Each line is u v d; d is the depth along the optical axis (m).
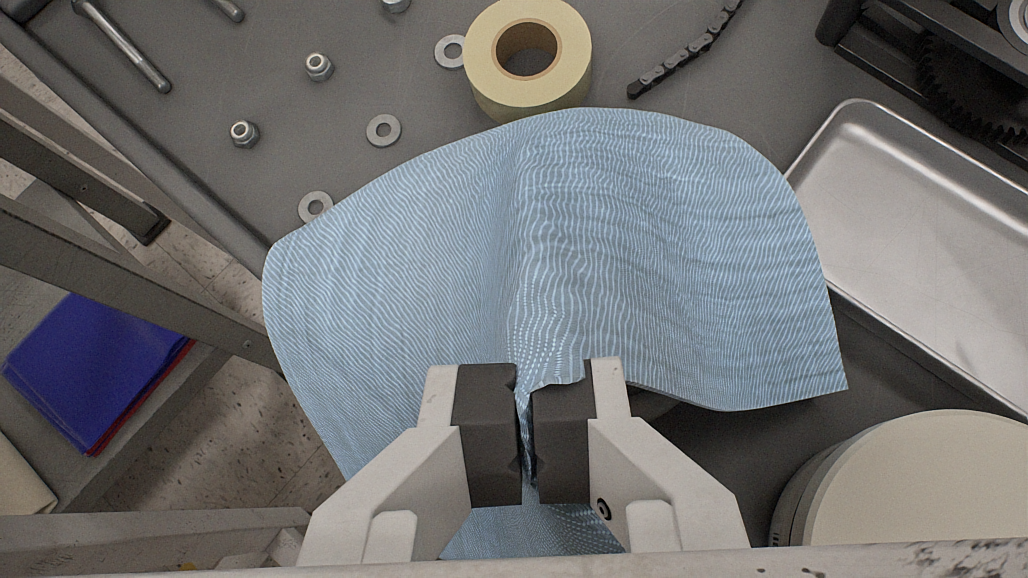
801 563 0.074
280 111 0.333
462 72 0.329
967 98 0.280
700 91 0.315
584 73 0.302
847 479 0.208
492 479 0.114
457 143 0.301
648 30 0.325
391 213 0.295
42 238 0.567
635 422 0.106
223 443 1.051
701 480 0.094
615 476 0.105
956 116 0.285
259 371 1.074
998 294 0.277
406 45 0.335
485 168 0.266
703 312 0.225
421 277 0.277
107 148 0.801
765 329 0.253
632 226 0.201
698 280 0.234
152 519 0.654
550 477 0.114
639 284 0.175
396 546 0.088
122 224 1.087
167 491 1.040
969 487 0.204
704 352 0.209
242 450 1.045
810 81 0.311
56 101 1.237
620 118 0.278
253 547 0.835
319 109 0.331
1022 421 0.253
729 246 0.258
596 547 0.125
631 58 0.322
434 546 0.109
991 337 0.273
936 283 0.281
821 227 0.291
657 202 0.236
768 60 0.315
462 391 0.115
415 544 0.090
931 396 0.272
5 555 0.473
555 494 0.116
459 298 0.257
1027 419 0.251
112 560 0.590
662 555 0.077
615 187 0.213
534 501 0.140
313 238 0.298
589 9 0.331
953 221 0.286
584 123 0.254
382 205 0.298
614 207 0.200
